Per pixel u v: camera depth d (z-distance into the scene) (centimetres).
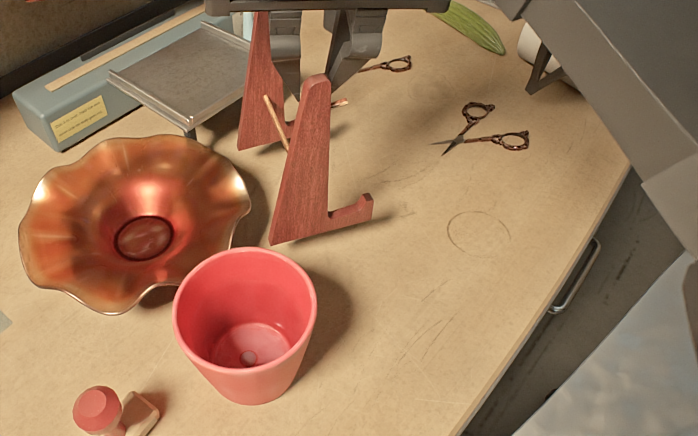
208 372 34.7
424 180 56.9
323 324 46.0
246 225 54.5
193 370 44.0
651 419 47.2
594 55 14.3
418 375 42.2
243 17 69.8
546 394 127.6
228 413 41.3
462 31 74.8
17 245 55.1
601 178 55.1
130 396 41.0
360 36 31.6
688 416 47.3
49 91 62.7
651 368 50.6
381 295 47.5
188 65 63.5
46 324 48.2
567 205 52.9
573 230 50.6
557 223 51.4
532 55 66.9
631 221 161.9
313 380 42.6
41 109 60.2
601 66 14.2
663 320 54.1
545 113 63.1
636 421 47.2
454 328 44.7
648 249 153.8
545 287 46.6
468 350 43.3
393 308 46.5
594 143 58.9
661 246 154.0
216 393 42.5
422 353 43.4
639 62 13.5
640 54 13.6
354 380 42.3
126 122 68.2
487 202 54.0
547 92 65.9
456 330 44.6
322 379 42.6
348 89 69.2
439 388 41.3
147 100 59.0
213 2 29.4
